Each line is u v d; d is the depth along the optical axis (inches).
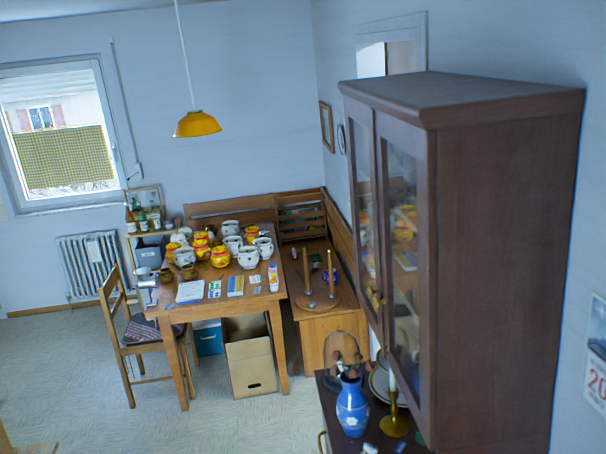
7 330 167.73
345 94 57.63
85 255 171.31
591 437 38.55
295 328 150.30
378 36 80.60
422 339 40.83
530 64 39.98
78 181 165.44
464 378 40.87
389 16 74.95
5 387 137.26
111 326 114.79
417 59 64.16
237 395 121.82
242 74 156.55
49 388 134.75
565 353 40.54
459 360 40.19
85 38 148.21
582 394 37.55
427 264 36.96
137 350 117.90
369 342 125.92
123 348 116.74
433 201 35.22
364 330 124.51
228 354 117.31
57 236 167.95
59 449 112.76
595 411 37.61
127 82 153.68
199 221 169.53
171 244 132.79
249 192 169.96
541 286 38.60
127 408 123.65
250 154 165.52
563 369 41.14
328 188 165.59
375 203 49.93
